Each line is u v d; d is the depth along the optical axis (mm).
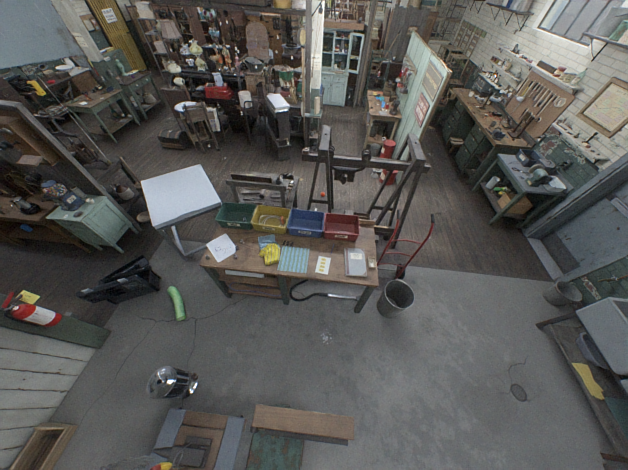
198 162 4386
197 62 4508
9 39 719
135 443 1872
